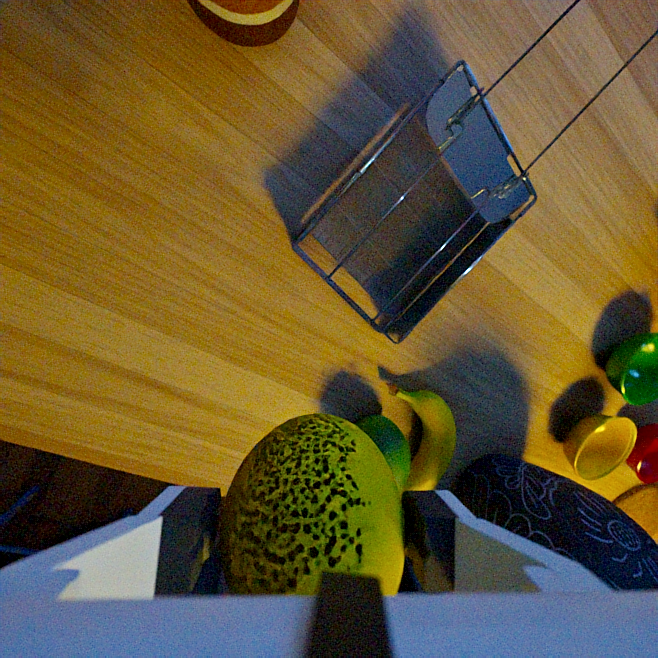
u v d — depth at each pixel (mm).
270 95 200
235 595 63
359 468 73
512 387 340
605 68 251
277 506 64
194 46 183
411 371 299
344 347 272
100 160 189
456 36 216
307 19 193
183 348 237
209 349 243
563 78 245
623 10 240
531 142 255
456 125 197
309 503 63
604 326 346
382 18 202
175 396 248
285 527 60
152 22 175
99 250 204
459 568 66
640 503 476
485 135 208
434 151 237
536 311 314
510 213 236
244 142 205
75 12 167
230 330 242
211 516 74
